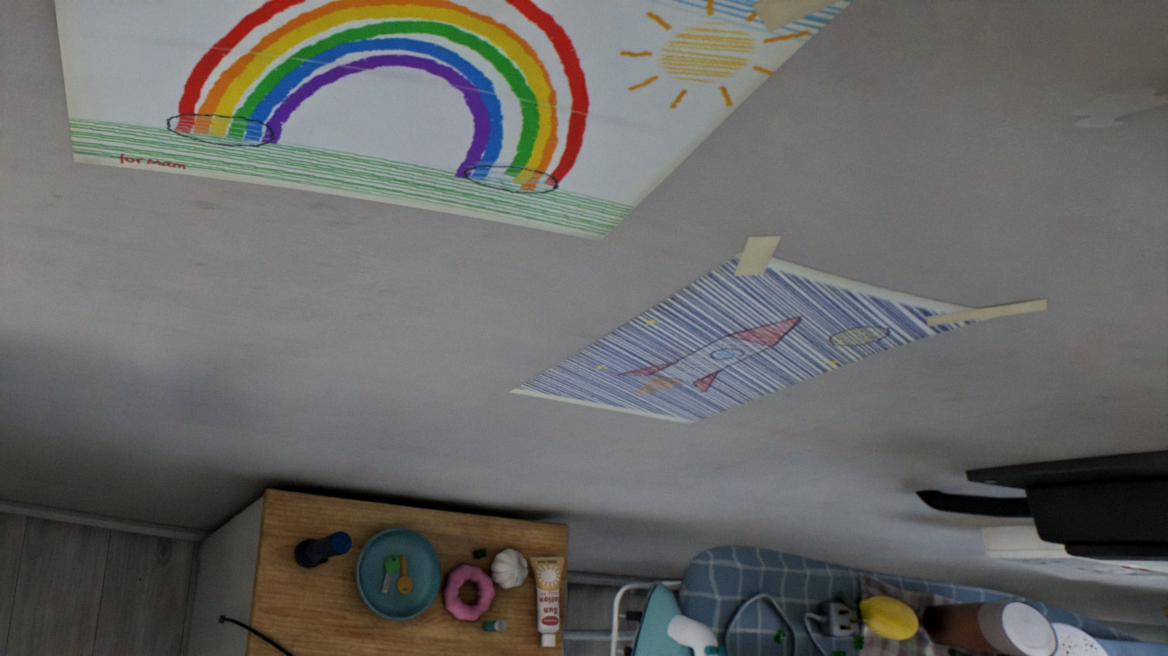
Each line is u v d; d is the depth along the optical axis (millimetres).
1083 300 359
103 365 768
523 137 345
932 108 257
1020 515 660
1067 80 235
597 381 608
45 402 928
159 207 471
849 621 951
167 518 1667
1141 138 254
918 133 270
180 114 381
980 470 647
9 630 1791
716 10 243
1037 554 811
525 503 1082
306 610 1065
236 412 850
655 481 877
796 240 362
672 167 336
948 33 226
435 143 365
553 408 688
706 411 628
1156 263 321
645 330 504
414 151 374
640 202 369
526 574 1050
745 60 260
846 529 996
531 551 1089
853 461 691
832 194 320
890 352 455
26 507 1757
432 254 468
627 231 398
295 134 380
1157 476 563
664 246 402
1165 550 557
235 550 1327
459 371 640
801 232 355
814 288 401
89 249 538
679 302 457
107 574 1833
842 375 505
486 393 679
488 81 315
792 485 811
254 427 896
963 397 501
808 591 988
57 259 560
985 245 329
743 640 968
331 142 381
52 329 695
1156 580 1015
